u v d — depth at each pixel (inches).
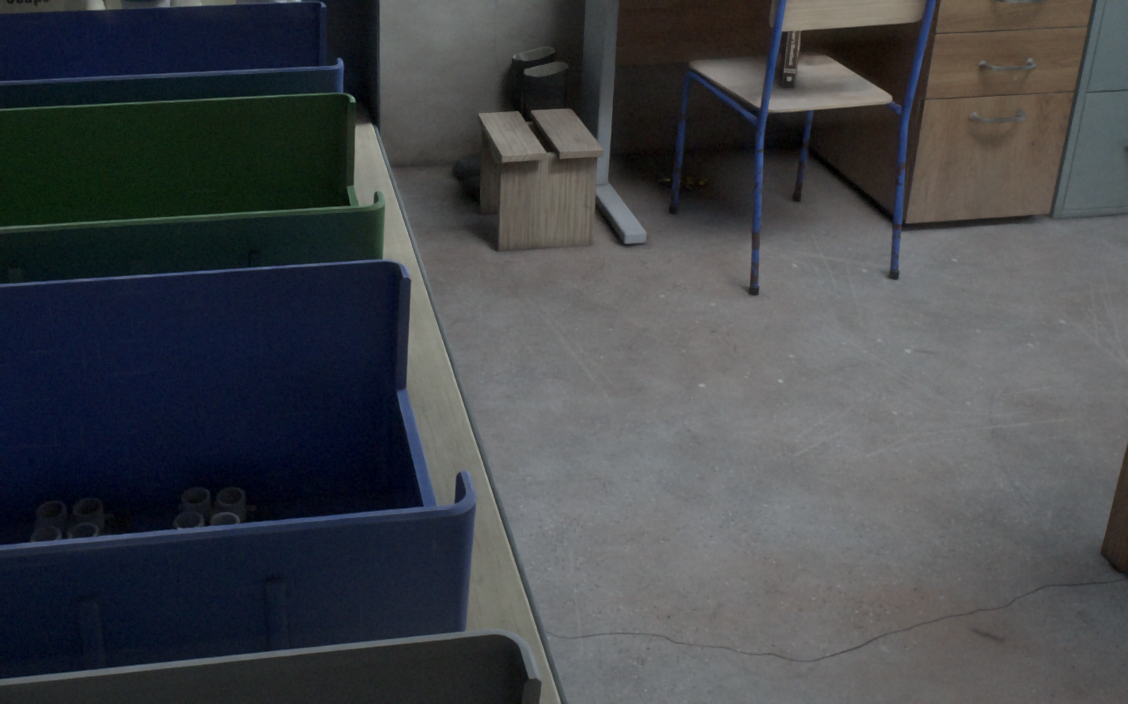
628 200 131.26
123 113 17.33
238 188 17.90
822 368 99.56
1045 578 76.44
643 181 136.11
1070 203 125.56
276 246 13.94
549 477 86.44
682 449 89.43
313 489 13.32
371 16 24.92
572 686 68.62
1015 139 120.64
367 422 13.18
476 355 101.82
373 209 13.94
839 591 75.52
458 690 7.81
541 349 102.65
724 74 117.78
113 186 17.64
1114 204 126.32
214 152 17.68
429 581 9.10
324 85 18.95
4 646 8.82
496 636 7.74
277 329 12.70
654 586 76.08
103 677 7.45
